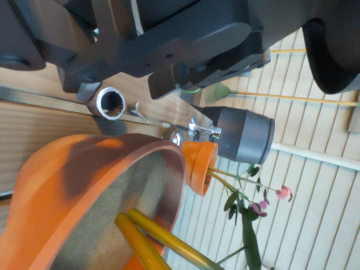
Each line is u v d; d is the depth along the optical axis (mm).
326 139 1121
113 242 94
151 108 224
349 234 1048
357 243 1024
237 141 991
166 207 147
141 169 105
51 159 78
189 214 1718
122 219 89
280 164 1265
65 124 119
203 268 82
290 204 1228
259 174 1351
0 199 100
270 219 1299
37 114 102
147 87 204
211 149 269
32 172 77
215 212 1557
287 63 1256
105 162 55
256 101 1369
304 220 1176
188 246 90
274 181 1285
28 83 94
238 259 1424
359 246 1020
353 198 1038
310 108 1169
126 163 56
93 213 74
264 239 1319
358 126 1008
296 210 1203
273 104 1302
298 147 1139
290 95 1240
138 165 100
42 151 97
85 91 66
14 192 80
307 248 1165
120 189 89
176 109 306
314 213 1146
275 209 1282
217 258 1531
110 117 134
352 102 992
